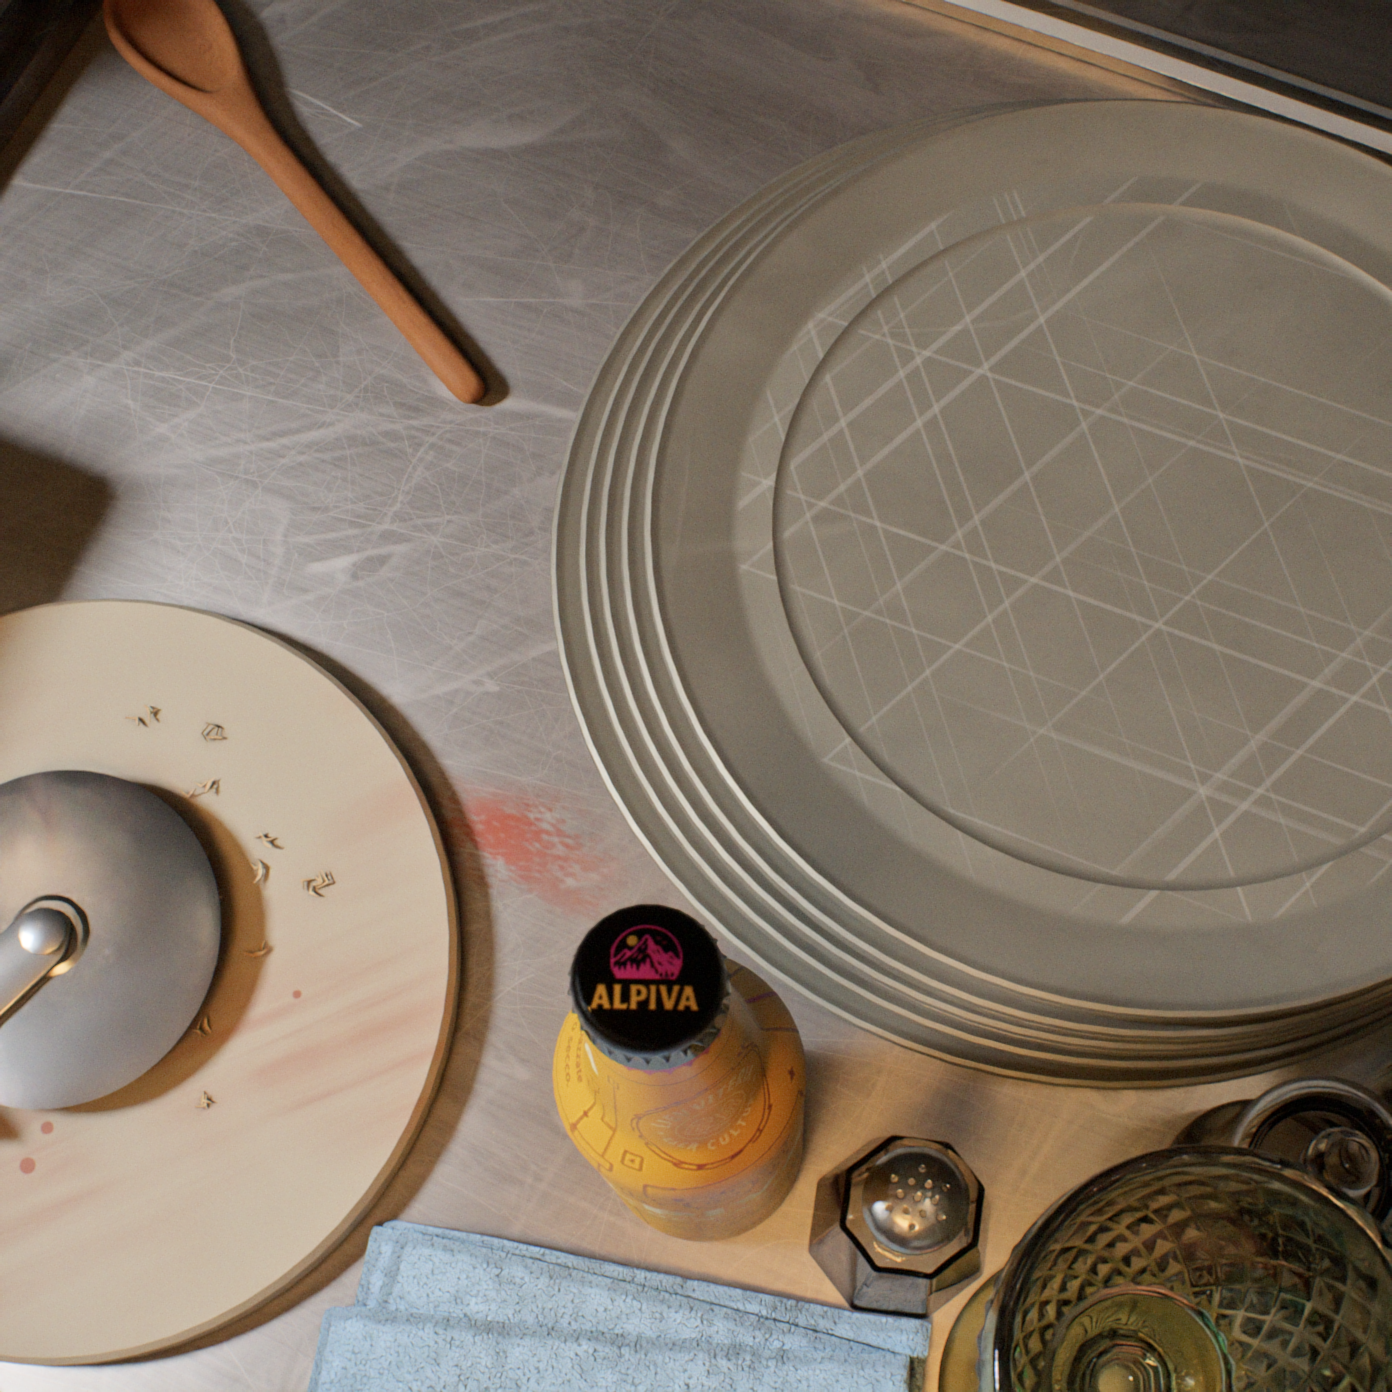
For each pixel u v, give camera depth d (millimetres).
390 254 651
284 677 589
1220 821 528
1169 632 548
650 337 615
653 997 331
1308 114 641
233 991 557
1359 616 546
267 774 579
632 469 581
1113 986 509
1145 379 575
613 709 573
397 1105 544
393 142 666
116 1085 538
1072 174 599
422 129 667
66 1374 534
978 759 539
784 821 530
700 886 563
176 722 586
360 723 582
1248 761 533
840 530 565
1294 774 531
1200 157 596
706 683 545
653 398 589
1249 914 517
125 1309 528
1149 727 539
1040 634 550
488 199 656
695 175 655
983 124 601
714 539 563
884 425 576
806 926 540
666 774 558
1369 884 518
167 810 564
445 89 673
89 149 673
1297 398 570
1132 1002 506
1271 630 546
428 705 596
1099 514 561
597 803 583
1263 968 509
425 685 598
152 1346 526
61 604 601
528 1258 528
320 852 570
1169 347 579
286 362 639
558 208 653
